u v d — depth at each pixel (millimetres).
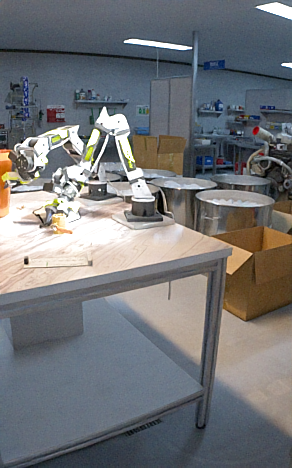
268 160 4224
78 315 1821
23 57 6351
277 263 2414
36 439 1190
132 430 1545
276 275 2412
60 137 1554
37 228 1498
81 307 1819
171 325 2402
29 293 987
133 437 1506
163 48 6359
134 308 2610
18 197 2042
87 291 1089
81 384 1487
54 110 6844
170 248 1304
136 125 7867
